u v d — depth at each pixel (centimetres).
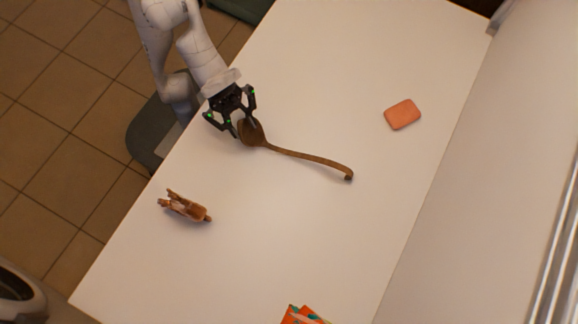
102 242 160.8
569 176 35.1
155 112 148.6
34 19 194.8
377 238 92.3
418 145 100.7
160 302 85.2
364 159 98.7
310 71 106.4
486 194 59.8
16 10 196.0
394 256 91.1
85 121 177.9
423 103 104.9
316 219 93.0
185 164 95.9
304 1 114.2
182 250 89.1
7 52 187.8
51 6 197.9
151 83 186.0
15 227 160.8
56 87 182.9
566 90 51.0
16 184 166.8
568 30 60.5
